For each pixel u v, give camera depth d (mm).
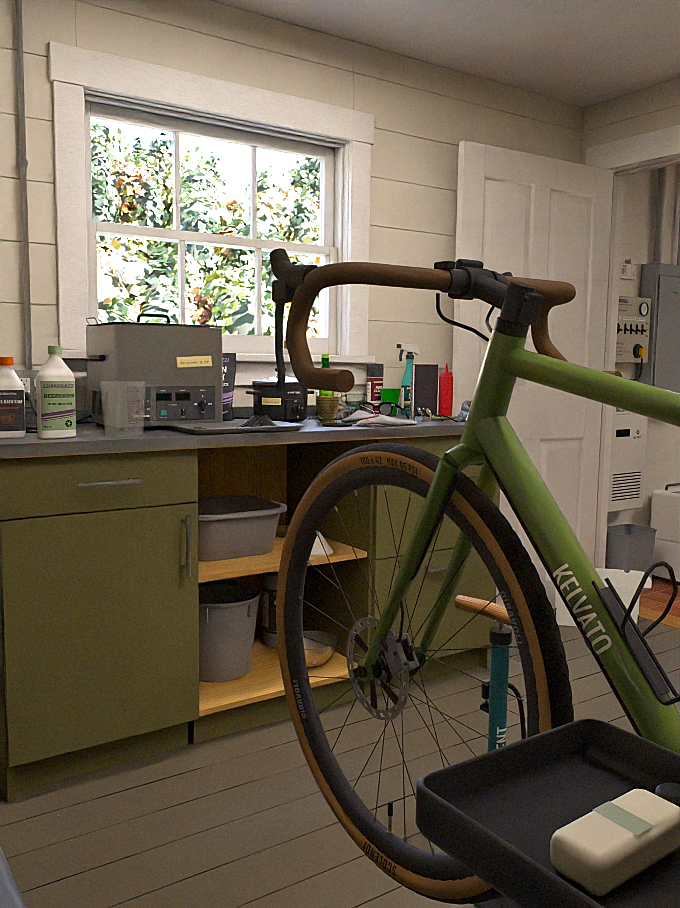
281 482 3042
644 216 4106
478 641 2937
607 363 3811
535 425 3552
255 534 2550
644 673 885
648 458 4329
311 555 2578
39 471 2003
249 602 2528
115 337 2259
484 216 3289
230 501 2793
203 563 2466
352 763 2288
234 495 2808
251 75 2821
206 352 2411
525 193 3387
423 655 1306
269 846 1892
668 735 863
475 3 2709
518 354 1016
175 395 2367
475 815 471
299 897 1713
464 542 1187
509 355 1025
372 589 2653
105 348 2323
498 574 1062
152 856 1848
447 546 2803
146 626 2205
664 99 3433
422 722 2555
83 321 2563
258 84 2839
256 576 3022
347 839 1923
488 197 3286
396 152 3201
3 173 2406
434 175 3320
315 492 1414
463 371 3301
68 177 2493
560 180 3481
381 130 3150
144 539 2176
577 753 538
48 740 2084
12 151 2414
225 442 2247
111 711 2173
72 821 1983
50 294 2516
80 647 2107
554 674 995
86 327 2457
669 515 4200
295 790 2140
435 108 3288
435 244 3360
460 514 1116
